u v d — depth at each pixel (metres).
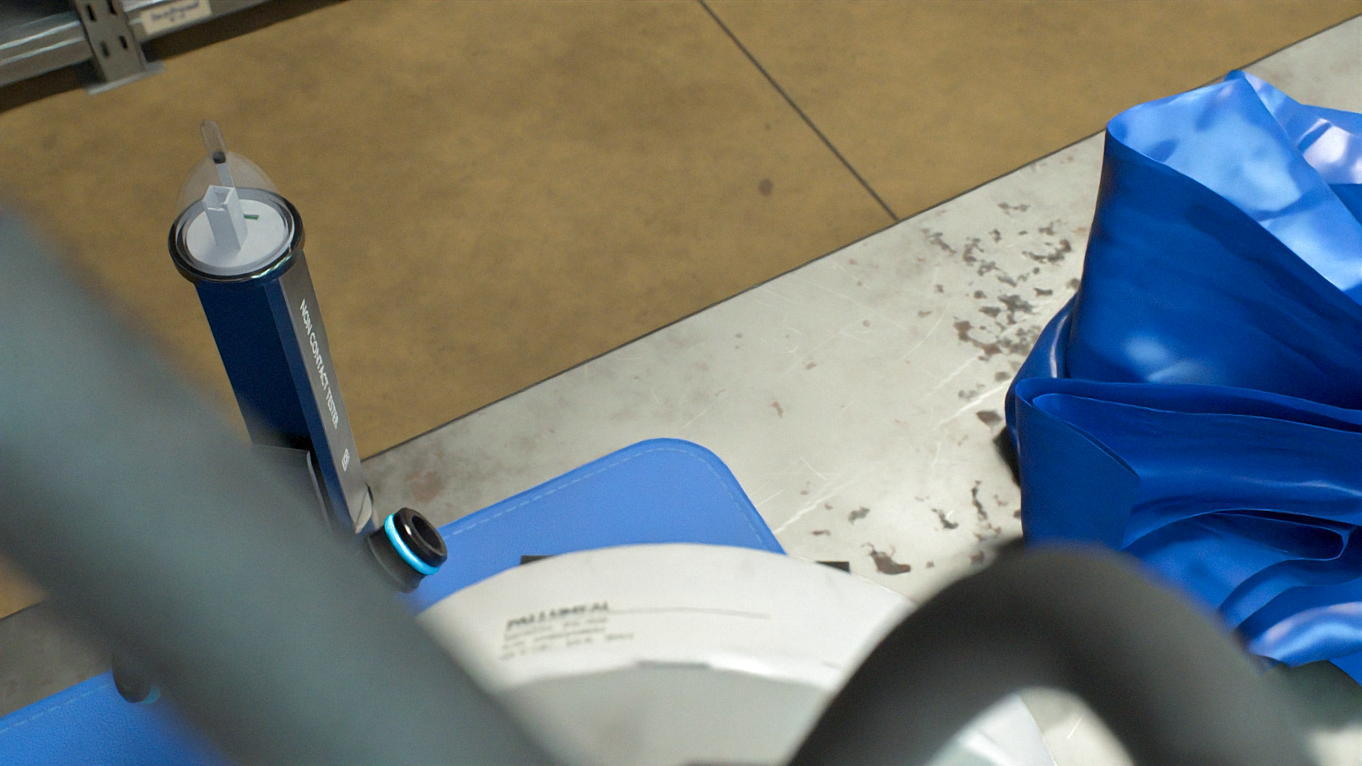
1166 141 0.443
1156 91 1.873
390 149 1.820
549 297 1.686
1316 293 0.395
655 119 1.850
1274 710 0.050
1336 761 0.408
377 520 0.422
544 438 0.467
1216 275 0.415
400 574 0.365
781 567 0.156
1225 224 0.405
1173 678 0.051
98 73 1.866
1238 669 0.051
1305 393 0.424
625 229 1.745
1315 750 0.050
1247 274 0.409
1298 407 0.397
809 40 1.932
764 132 1.837
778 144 1.825
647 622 0.141
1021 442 0.423
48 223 1.748
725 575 0.152
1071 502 0.408
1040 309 0.497
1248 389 0.399
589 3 1.974
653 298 1.685
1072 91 1.875
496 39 1.933
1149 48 1.918
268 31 1.939
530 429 0.469
